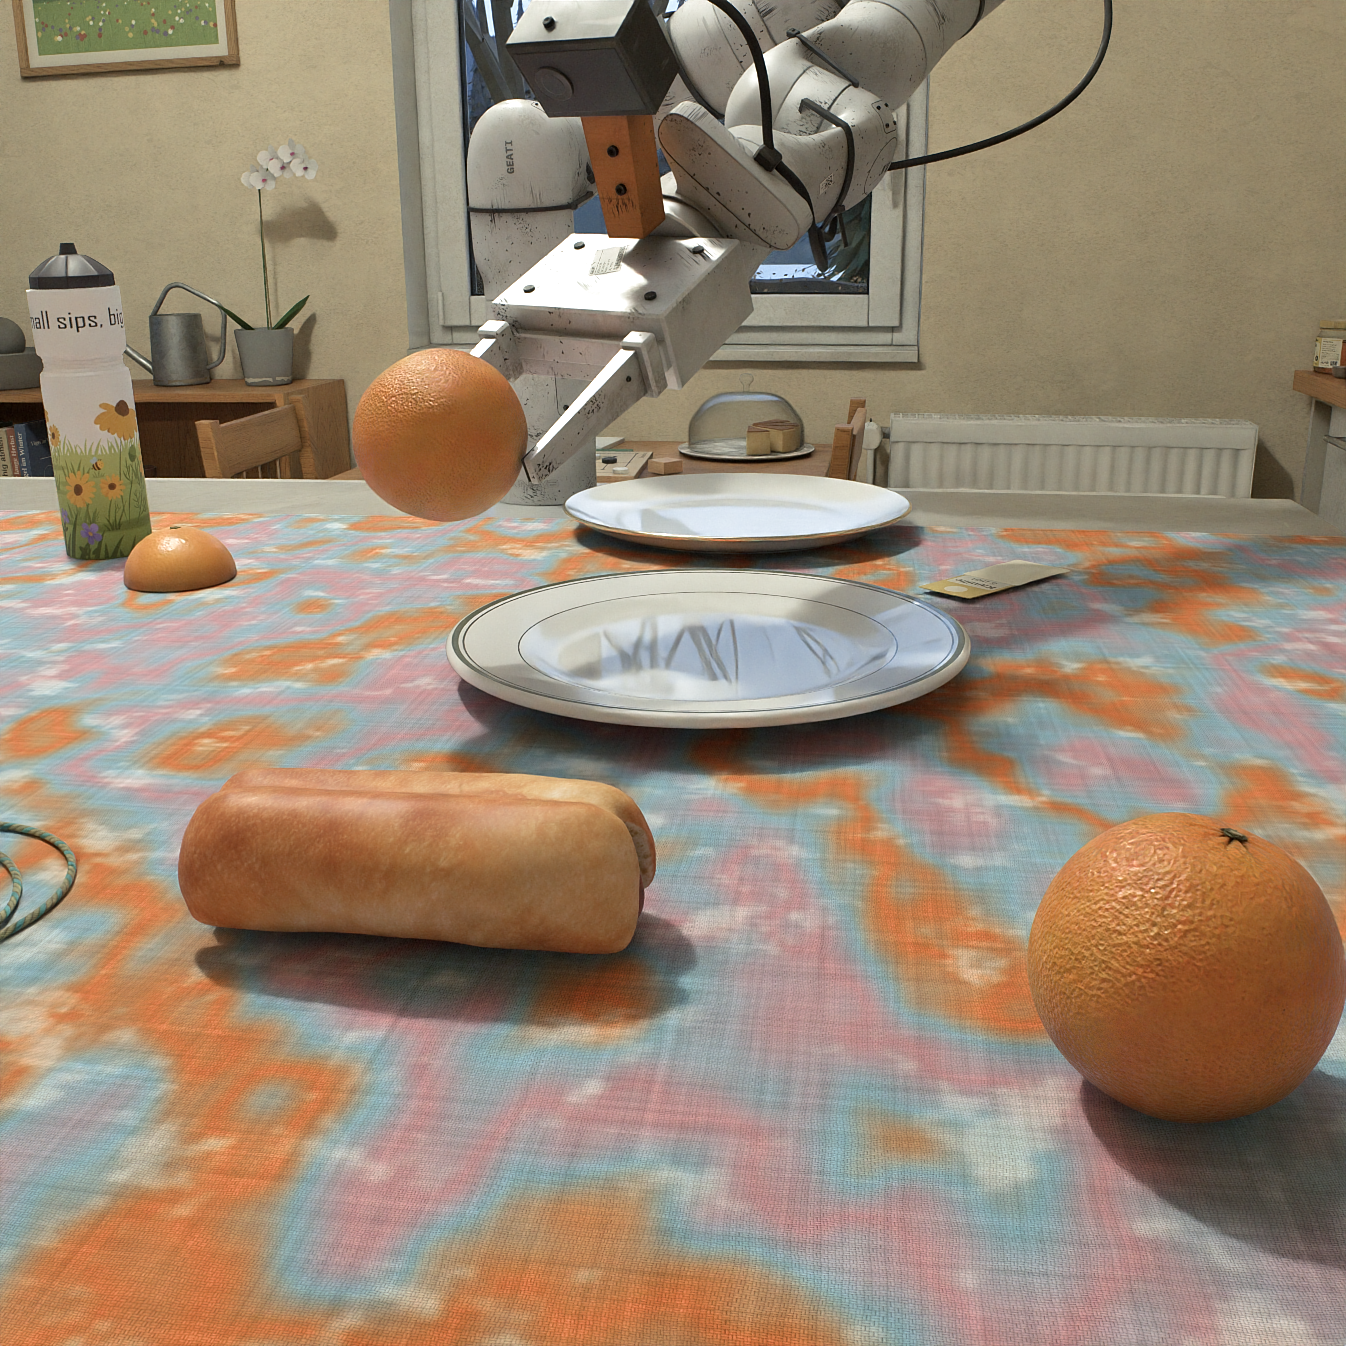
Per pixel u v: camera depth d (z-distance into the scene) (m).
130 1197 0.301
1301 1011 0.292
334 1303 0.270
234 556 0.947
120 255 2.890
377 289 2.817
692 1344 0.259
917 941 0.413
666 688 0.622
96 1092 0.339
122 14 2.718
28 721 0.614
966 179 2.554
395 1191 0.303
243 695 0.648
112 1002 0.381
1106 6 0.846
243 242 2.834
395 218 2.764
